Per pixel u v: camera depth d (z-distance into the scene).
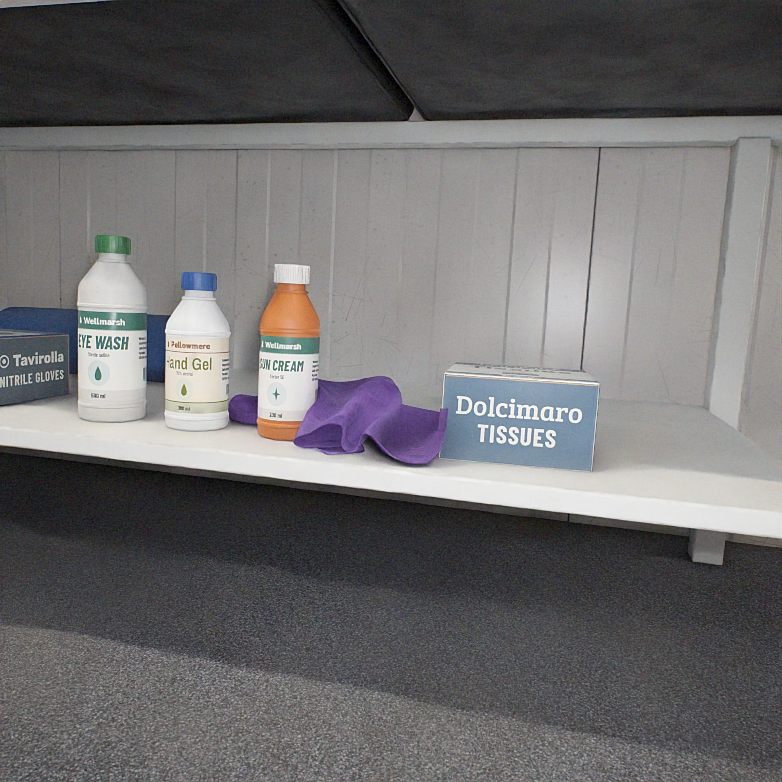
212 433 0.601
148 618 0.709
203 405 0.602
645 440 0.674
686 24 0.645
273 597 0.774
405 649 0.673
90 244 1.278
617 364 1.066
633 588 0.852
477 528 1.053
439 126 0.982
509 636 0.710
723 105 0.865
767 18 0.625
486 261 1.101
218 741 0.520
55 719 0.536
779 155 0.980
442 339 1.130
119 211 1.254
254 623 0.710
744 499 0.470
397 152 1.116
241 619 0.718
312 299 1.180
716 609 0.802
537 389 0.526
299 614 0.736
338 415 0.543
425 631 0.712
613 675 0.644
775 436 1.021
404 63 0.778
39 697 0.564
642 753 0.531
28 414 0.646
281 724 0.544
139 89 0.923
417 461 0.525
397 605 0.770
